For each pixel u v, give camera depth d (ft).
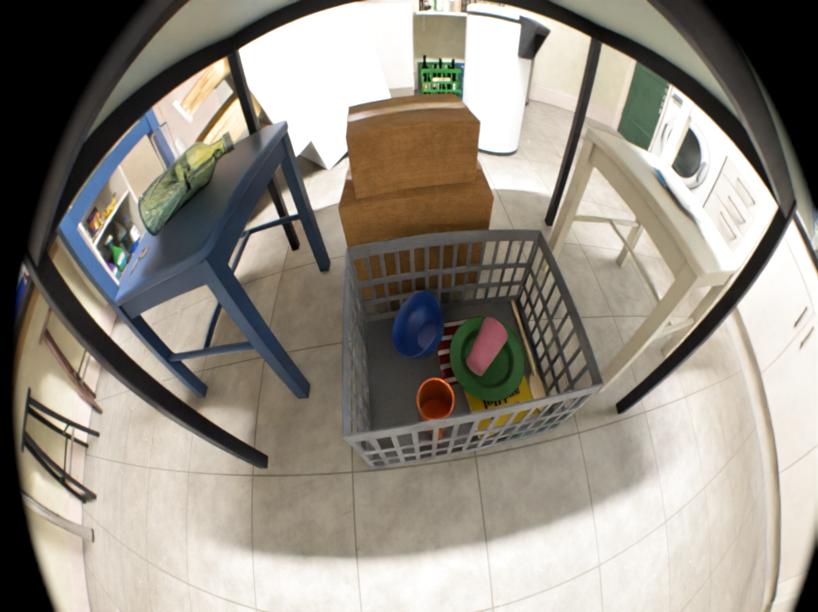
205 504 1.793
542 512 1.819
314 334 2.433
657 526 1.646
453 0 3.233
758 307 1.573
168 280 0.968
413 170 1.684
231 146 1.092
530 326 2.435
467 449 1.926
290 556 1.702
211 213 0.963
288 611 1.529
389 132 1.415
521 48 2.183
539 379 2.182
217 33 0.508
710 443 1.860
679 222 0.976
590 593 1.530
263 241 3.052
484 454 2.005
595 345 2.360
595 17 0.718
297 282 2.701
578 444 2.002
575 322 1.574
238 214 1.158
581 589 1.555
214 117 2.282
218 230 0.939
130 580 1.234
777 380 1.175
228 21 0.448
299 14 0.908
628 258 2.667
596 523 1.744
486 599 1.601
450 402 1.931
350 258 1.823
